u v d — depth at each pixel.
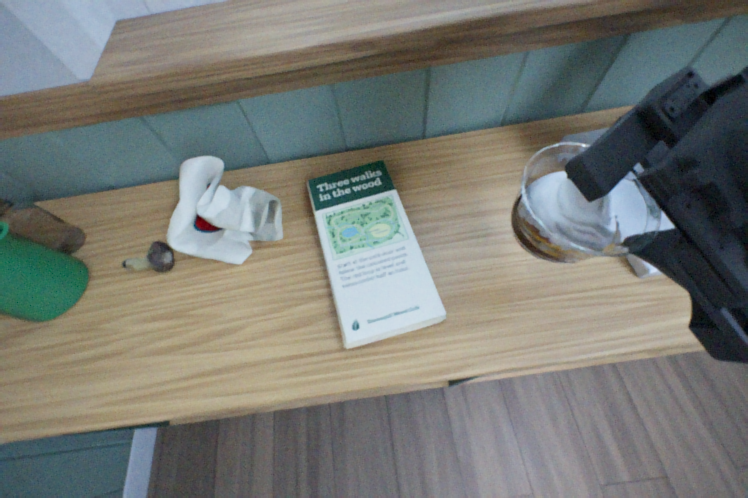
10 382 0.342
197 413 0.313
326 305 0.348
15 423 0.322
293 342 0.333
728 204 0.121
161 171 0.452
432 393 1.014
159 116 0.375
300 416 1.020
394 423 0.986
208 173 0.387
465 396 1.001
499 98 0.412
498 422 0.961
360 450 0.962
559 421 0.948
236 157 0.447
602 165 0.140
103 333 0.358
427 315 0.311
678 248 0.132
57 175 0.435
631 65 0.393
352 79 0.361
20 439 0.318
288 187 0.428
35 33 0.285
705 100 0.159
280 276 0.369
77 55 0.305
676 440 0.901
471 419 0.972
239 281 0.371
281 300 0.356
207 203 0.342
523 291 0.335
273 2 0.314
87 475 0.799
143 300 0.372
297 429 1.004
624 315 0.315
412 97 0.395
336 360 0.321
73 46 0.297
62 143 0.393
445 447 0.945
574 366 0.948
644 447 0.901
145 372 0.333
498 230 0.370
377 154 0.440
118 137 0.393
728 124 0.132
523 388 0.996
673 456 0.886
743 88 0.143
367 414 1.004
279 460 0.970
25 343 0.361
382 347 0.322
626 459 0.893
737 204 0.121
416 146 0.440
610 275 0.334
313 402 0.971
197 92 0.352
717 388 0.948
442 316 0.314
